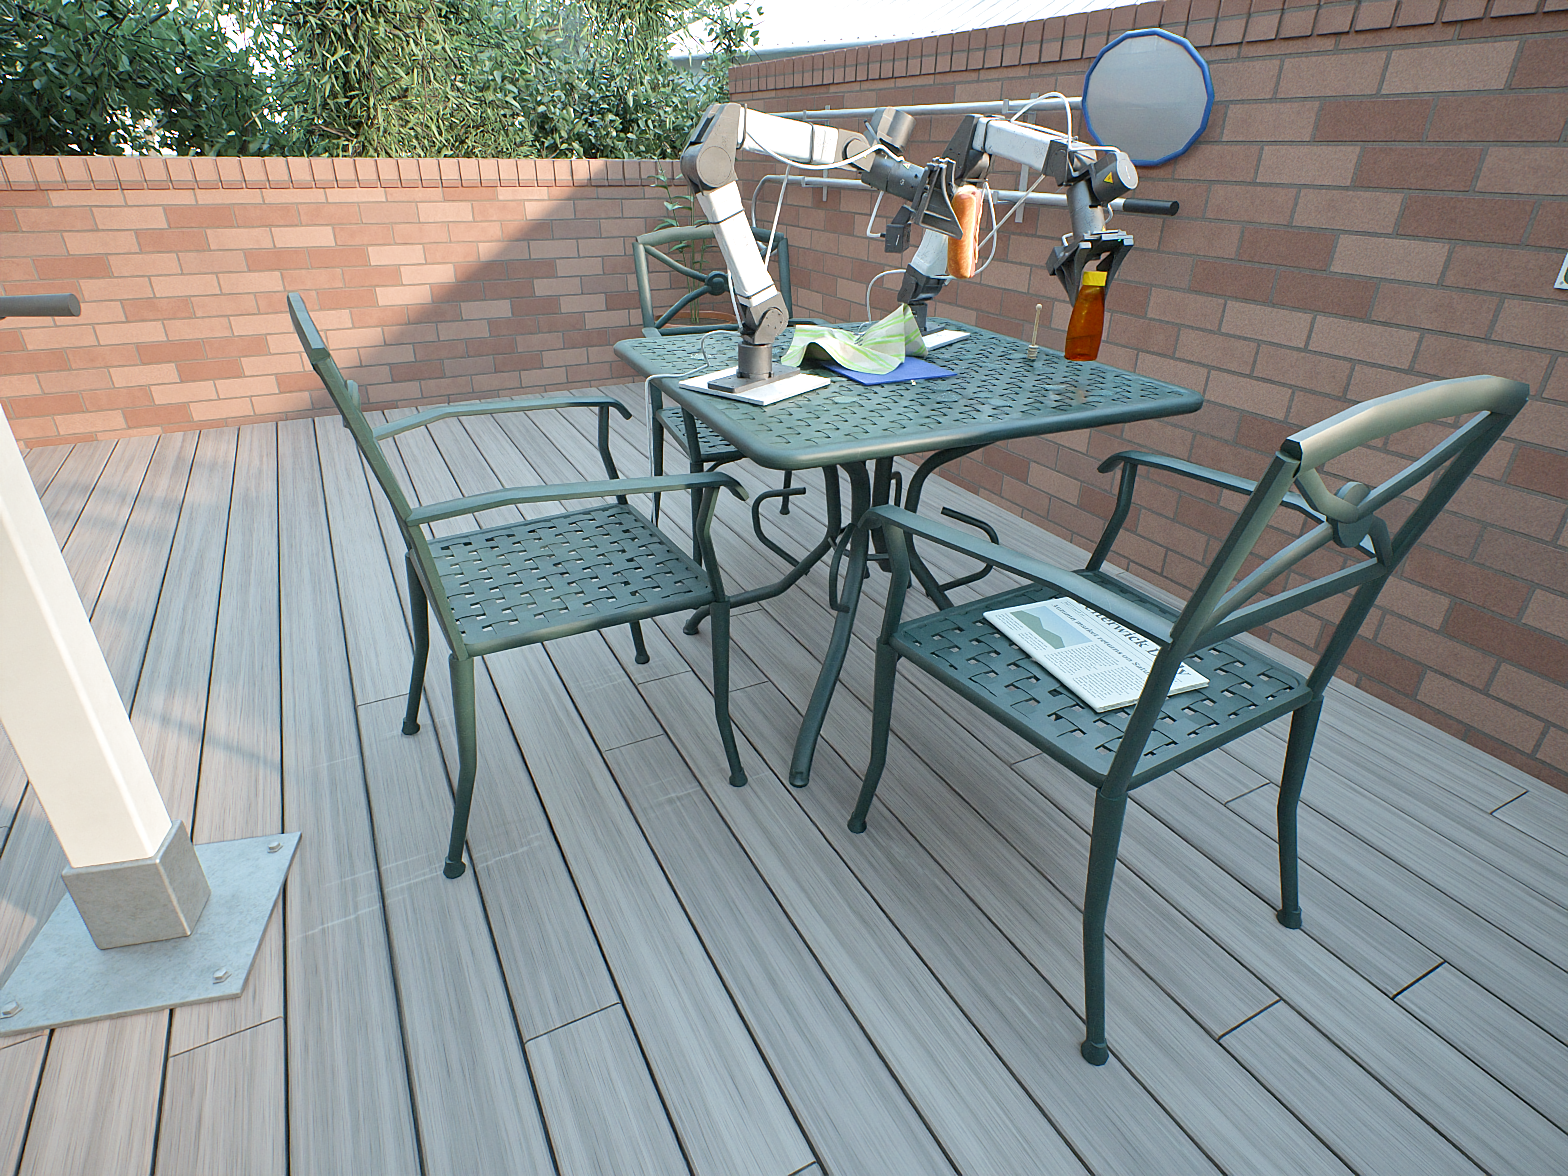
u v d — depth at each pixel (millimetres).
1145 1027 1237
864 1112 1123
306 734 1822
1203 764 1769
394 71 5016
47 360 3386
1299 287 1965
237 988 1261
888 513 1240
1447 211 1684
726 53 12673
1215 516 2278
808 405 1483
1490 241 1633
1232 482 1337
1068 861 1524
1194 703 1226
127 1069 1162
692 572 1580
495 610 1442
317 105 5041
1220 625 969
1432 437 1787
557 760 1756
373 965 1313
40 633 1096
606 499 3052
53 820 1214
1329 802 1670
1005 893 1457
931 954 1345
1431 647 1872
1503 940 1382
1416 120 1699
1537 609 1686
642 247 2418
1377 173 1778
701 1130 1100
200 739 1808
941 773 1736
